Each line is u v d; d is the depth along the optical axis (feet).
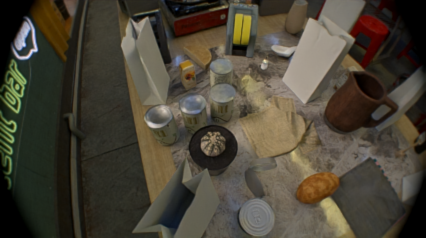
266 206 1.444
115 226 3.598
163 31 2.220
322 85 2.014
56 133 3.769
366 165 1.706
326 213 1.507
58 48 4.704
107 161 4.333
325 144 1.844
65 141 4.113
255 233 1.343
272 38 2.745
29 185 2.562
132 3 2.898
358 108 1.540
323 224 1.462
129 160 4.348
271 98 2.153
